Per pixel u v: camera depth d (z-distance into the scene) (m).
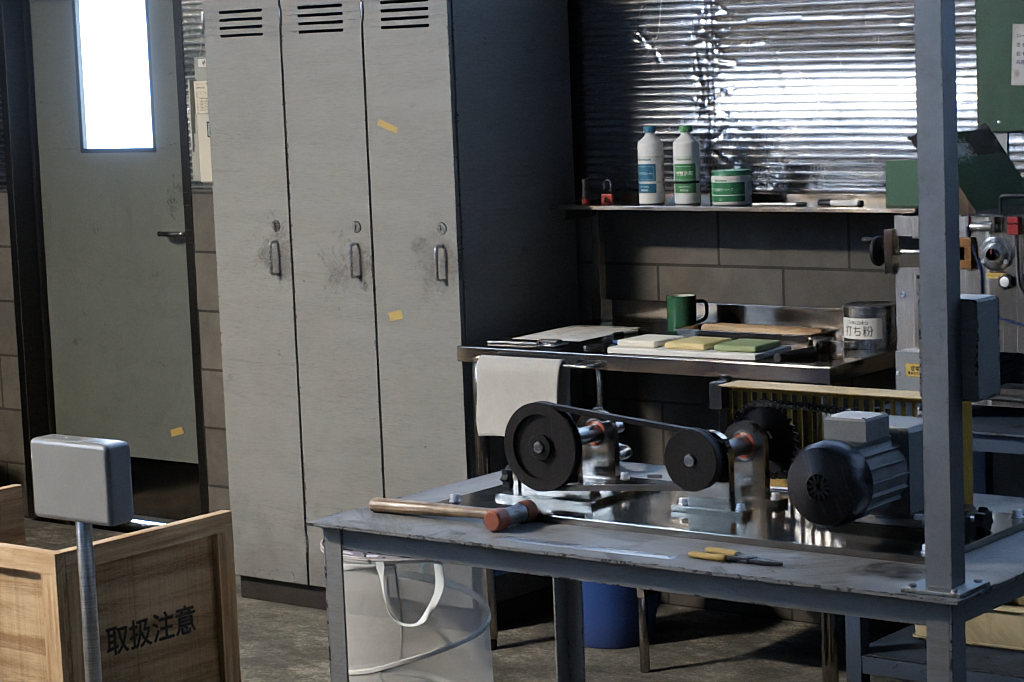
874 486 3.594
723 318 6.452
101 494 4.516
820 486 3.572
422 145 6.412
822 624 5.678
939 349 3.296
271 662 6.309
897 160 6.003
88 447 4.526
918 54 3.262
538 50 6.618
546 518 3.954
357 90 6.533
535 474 4.064
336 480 6.758
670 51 6.558
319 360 6.744
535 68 6.611
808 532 3.725
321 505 6.806
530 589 6.692
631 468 4.432
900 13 6.103
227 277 6.934
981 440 5.202
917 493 3.698
